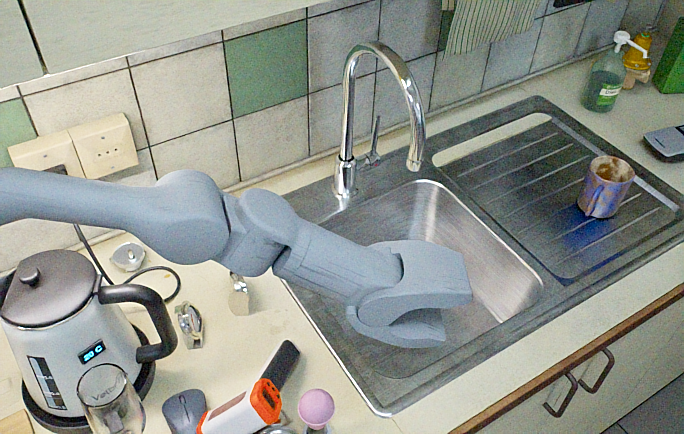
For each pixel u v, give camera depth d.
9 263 1.024
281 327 0.979
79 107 0.918
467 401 0.898
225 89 1.040
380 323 0.657
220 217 0.559
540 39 1.432
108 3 0.526
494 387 0.915
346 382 0.914
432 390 0.906
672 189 1.227
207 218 0.547
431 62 1.278
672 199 1.209
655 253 1.106
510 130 1.354
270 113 1.128
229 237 0.588
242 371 0.922
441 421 0.875
